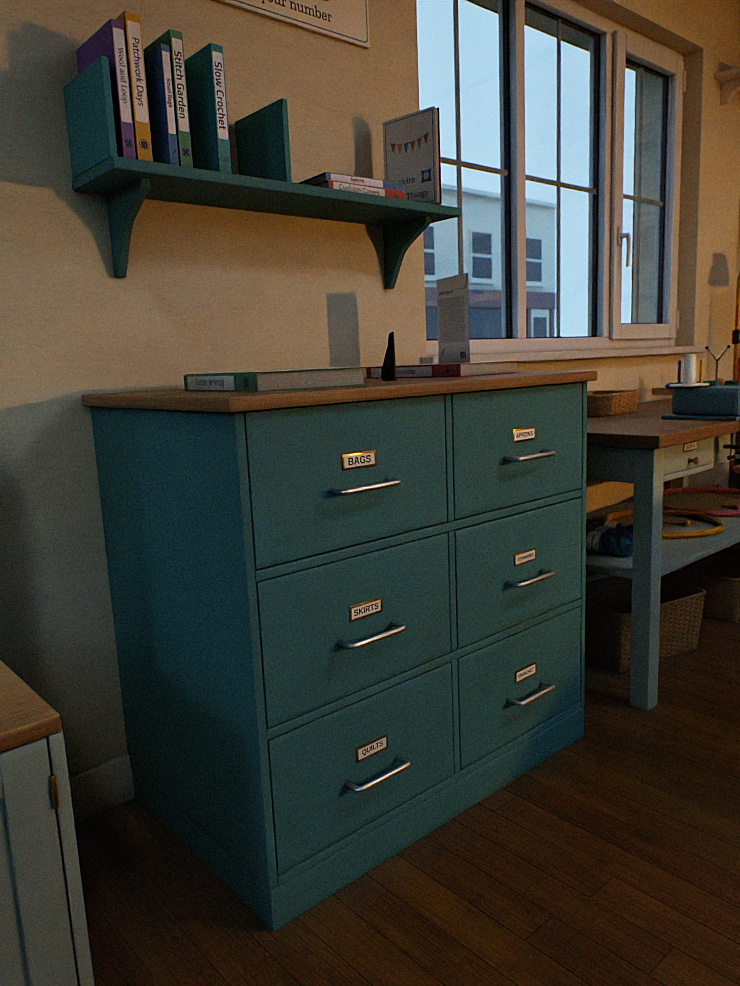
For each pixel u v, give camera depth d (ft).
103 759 5.499
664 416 7.505
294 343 6.238
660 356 10.280
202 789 4.685
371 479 4.393
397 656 4.694
